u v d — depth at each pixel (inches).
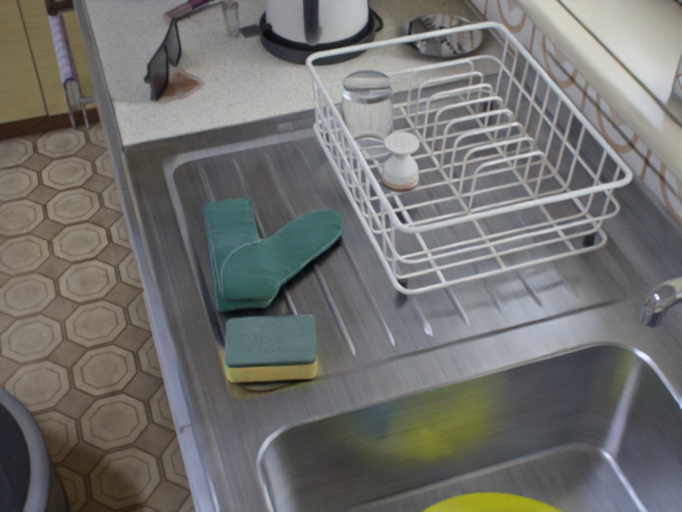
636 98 43.04
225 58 56.43
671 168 40.34
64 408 81.66
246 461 36.13
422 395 38.77
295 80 54.72
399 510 42.01
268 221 46.40
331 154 48.05
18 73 101.44
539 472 43.40
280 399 38.25
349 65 55.84
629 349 40.23
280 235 44.53
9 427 67.64
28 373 84.46
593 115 48.61
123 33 58.53
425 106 52.96
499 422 41.65
